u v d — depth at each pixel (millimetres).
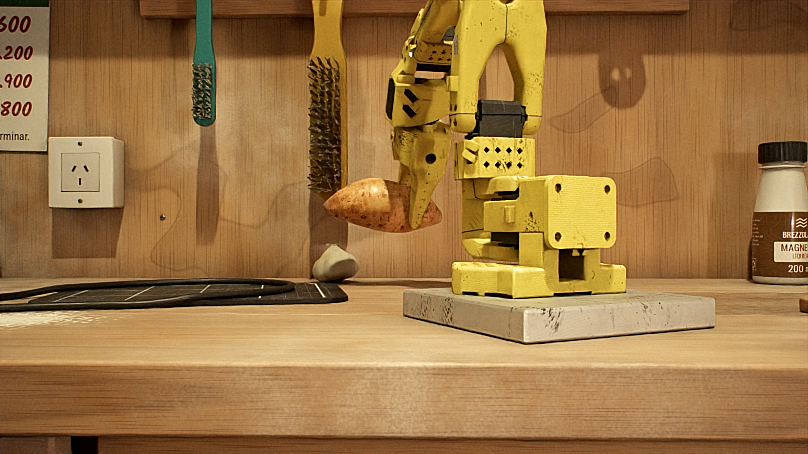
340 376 328
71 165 838
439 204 862
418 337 401
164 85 871
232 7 850
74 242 874
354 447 368
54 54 875
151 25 871
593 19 856
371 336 405
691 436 324
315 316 495
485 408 326
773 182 761
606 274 459
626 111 855
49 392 332
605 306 399
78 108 874
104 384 331
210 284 720
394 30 863
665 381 324
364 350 359
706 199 853
